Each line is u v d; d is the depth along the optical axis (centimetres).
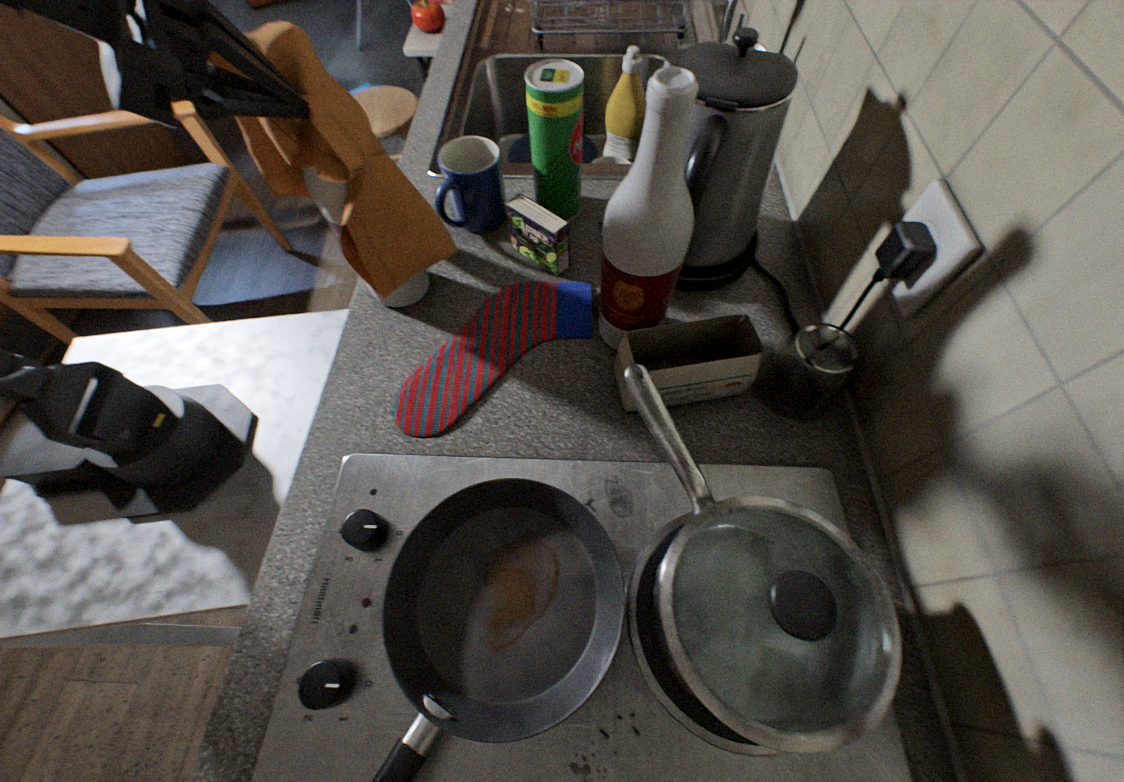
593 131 98.9
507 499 43.0
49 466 60.8
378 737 36.1
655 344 50.3
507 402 51.2
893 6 45.0
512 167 71.0
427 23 124.1
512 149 95.1
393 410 51.0
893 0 45.0
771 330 55.4
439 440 49.1
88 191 143.7
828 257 55.7
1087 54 27.4
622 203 38.3
